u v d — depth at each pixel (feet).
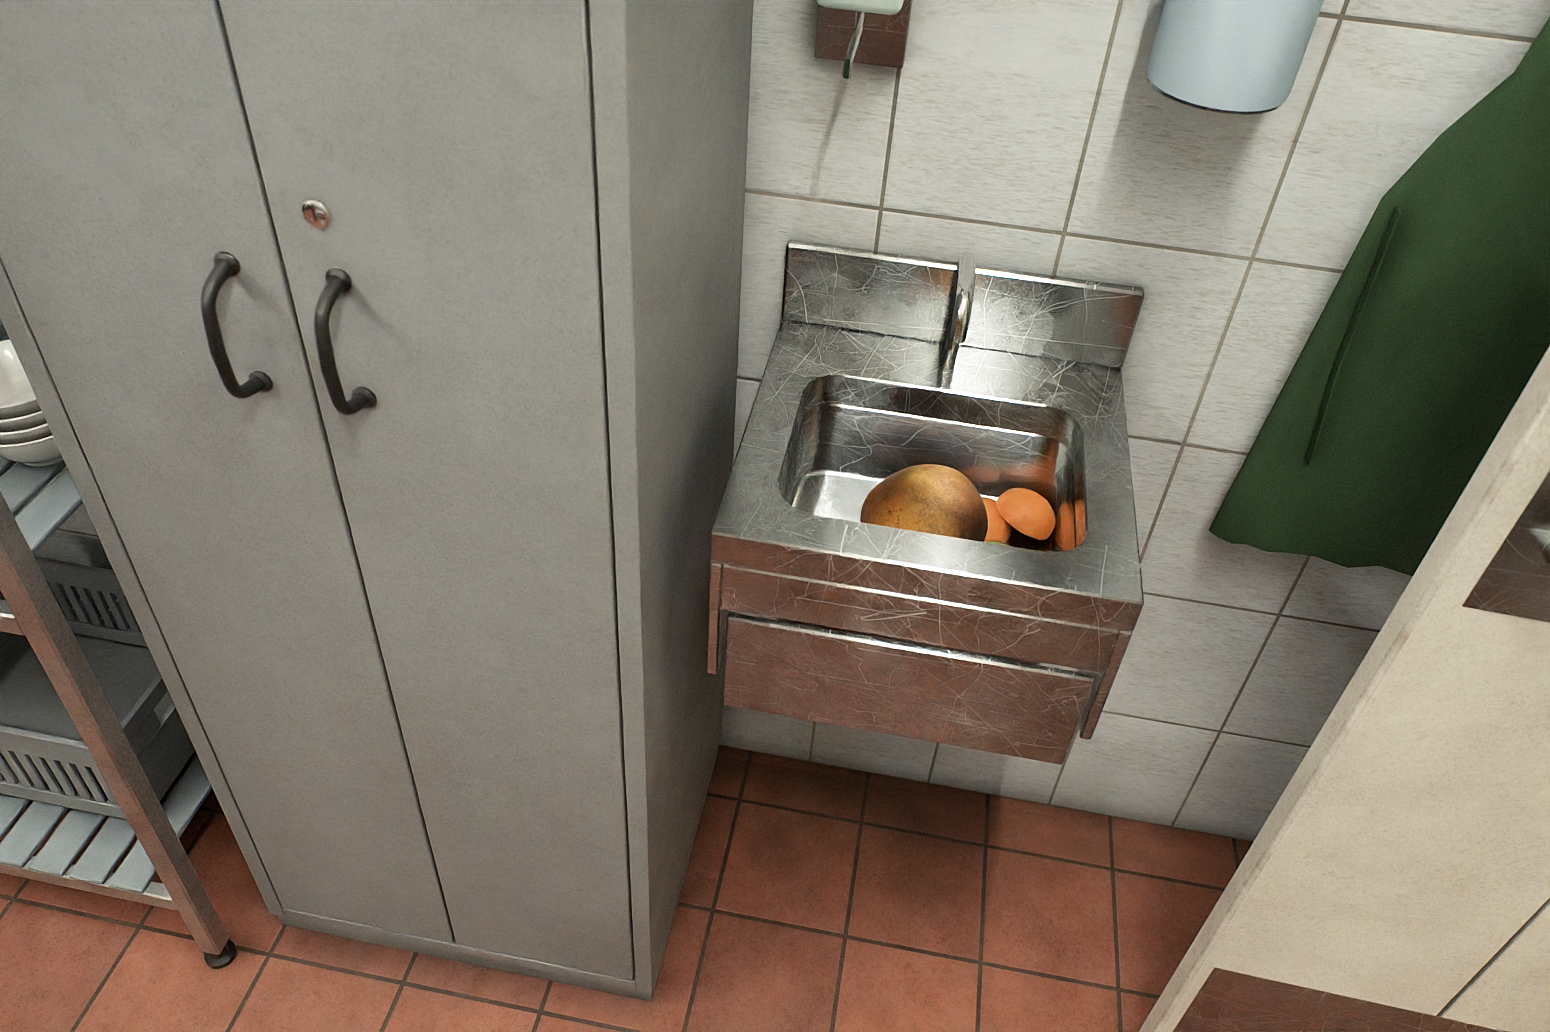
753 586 3.589
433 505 3.320
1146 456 4.574
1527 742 3.340
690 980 5.283
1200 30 3.104
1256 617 5.017
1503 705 3.270
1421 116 3.564
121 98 2.633
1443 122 3.564
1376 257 3.614
